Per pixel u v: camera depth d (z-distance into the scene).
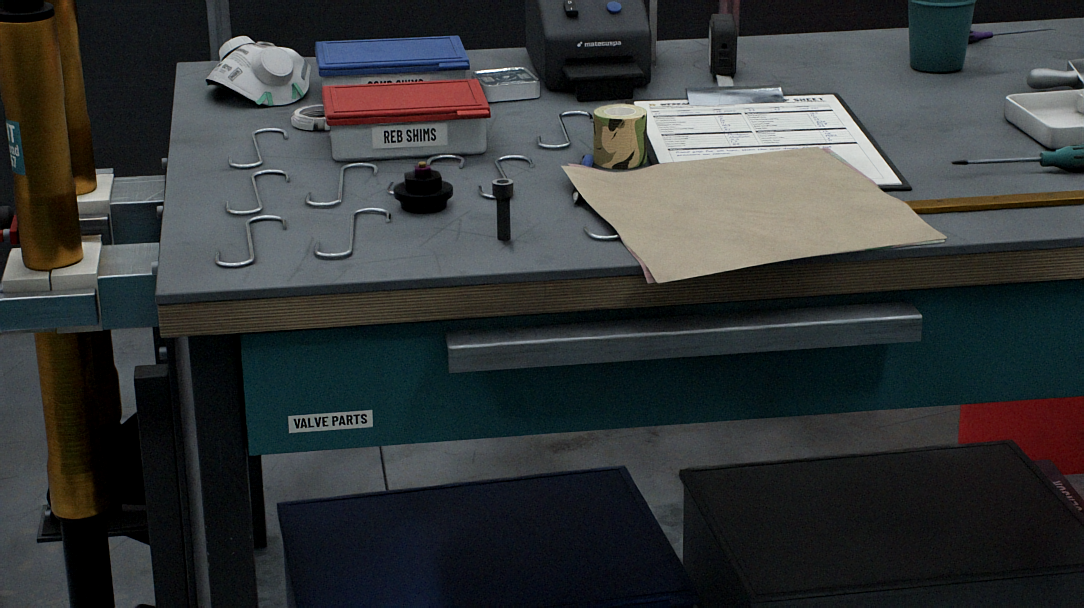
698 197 1.782
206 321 1.604
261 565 2.400
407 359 1.654
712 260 1.642
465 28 3.642
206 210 1.778
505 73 2.133
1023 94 2.004
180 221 1.751
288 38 3.603
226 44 2.126
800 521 2.184
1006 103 1.994
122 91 3.597
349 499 2.245
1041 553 2.115
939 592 2.071
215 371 1.644
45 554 2.952
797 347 1.663
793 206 1.748
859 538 2.147
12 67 1.739
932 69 2.171
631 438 3.291
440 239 1.701
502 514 2.206
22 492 3.139
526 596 2.040
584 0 2.140
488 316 1.639
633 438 3.291
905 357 1.720
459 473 3.178
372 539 2.157
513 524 2.184
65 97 1.968
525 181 1.846
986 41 2.298
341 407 1.662
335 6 3.592
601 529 2.171
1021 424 2.961
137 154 3.646
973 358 1.730
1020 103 2.007
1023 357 1.737
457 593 2.047
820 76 2.171
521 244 1.687
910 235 1.689
